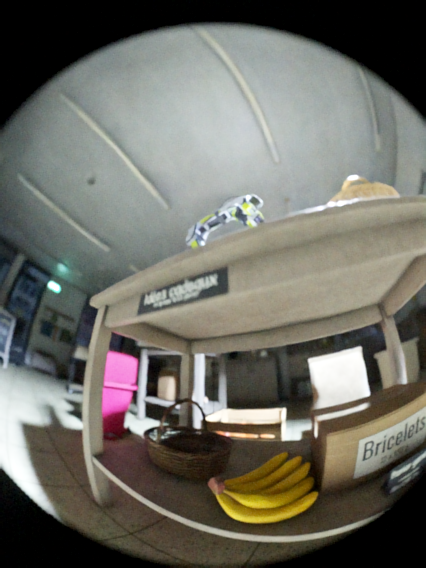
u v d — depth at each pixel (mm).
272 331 680
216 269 307
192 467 249
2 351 855
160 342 664
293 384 2695
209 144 1255
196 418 1117
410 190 783
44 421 461
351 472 105
